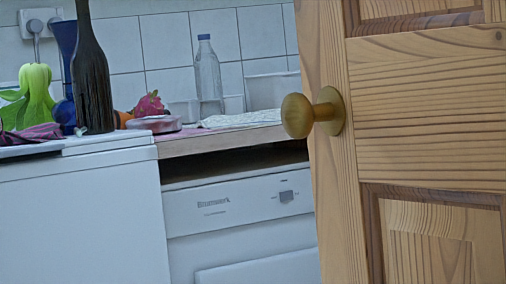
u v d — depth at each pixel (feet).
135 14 10.872
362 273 4.510
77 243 8.170
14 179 7.942
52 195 8.076
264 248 9.348
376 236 4.449
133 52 10.847
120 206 8.324
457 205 4.008
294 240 9.484
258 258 9.322
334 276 4.693
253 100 10.987
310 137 4.719
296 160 9.703
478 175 3.827
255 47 11.480
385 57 4.198
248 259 9.277
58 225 8.100
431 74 3.977
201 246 9.072
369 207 4.446
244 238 9.257
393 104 4.192
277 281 9.264
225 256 9.176
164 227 8.497
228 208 9.138
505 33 3.626
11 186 7.933
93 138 8.231
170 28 11.029
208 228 9.055
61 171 8.105
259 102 10.917
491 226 3.856
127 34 10.816
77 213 8.167
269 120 9.578
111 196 8.289
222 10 11.296
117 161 8.308
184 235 8.960
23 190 7.974
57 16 10.391
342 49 4.434
